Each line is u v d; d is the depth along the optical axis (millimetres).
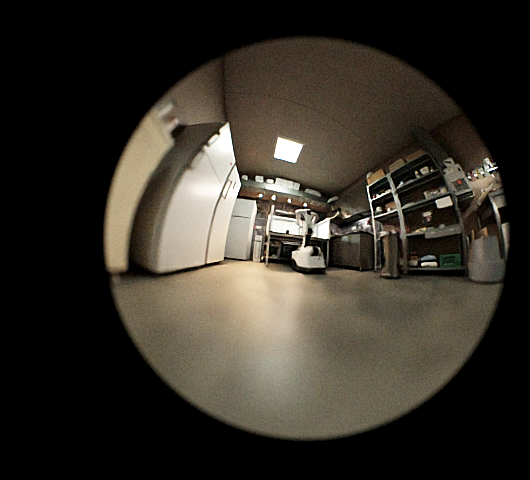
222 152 732
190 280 439
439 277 564
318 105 868
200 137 387
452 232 485
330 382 84
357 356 150
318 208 4140
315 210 4309
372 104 618
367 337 220
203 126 380
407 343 125
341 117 1043
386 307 396
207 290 421
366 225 2434
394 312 326
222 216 1283
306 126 1325
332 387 71
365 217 2481
